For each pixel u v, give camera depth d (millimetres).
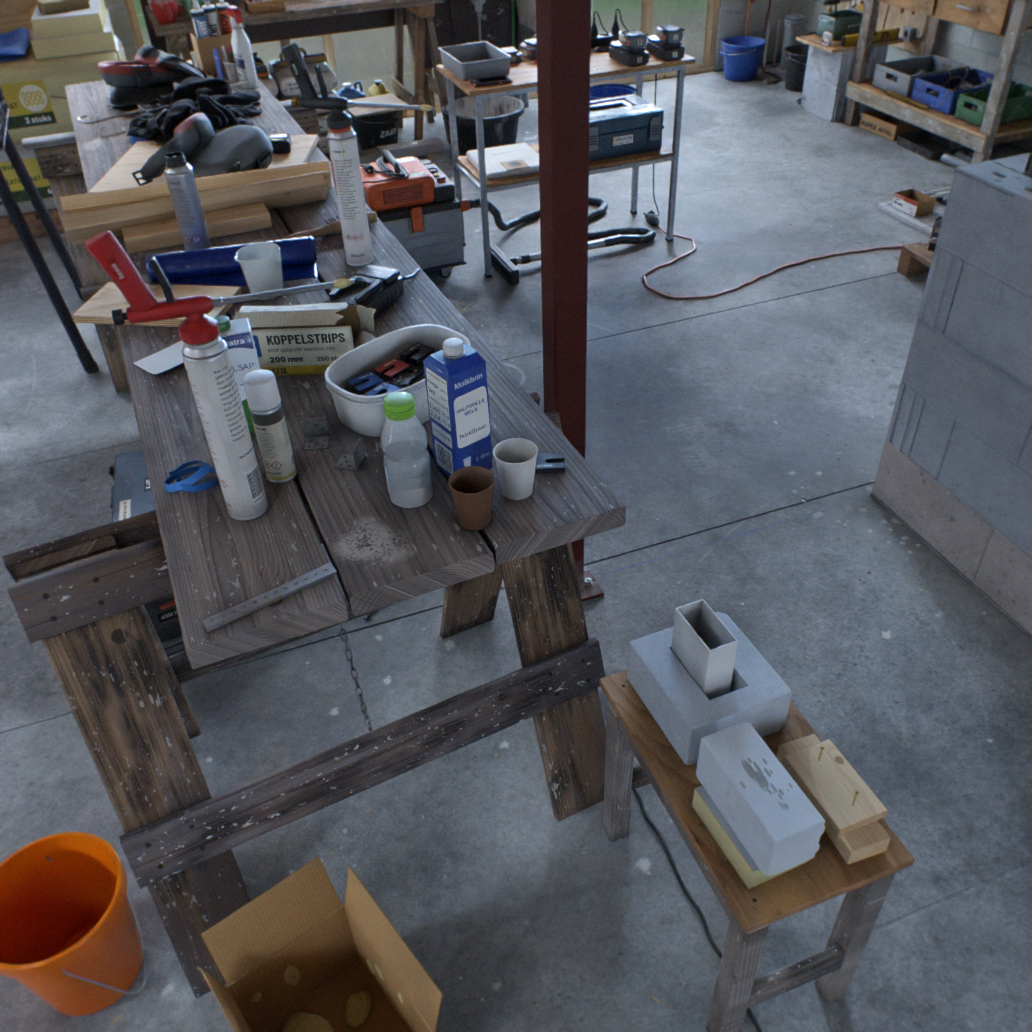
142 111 3193
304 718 2323
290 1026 1715
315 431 1664
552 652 1946
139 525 1582
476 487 1469
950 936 1843
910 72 5468
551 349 2106
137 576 1531
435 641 2507
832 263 4193
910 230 4435
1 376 3700
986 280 2271
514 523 1465
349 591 1363
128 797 1645
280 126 3097
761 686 1604
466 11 5776
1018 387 2262
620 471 3059
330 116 2031
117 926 1711
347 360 1724
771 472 3023
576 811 2086
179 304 1281
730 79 6464
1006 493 2385
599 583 2655
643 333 3766
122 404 3502
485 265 4182
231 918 1622
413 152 5432
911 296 3921
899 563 2671
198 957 1786
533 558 1866
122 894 1699
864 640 2450
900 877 1941
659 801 2102
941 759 2159
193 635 1305
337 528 1473
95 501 3045
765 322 3797
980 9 4559
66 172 3270
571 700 1999
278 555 1429
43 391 3598
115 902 1672
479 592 2378
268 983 1696
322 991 1804
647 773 1679
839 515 2845
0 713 2374
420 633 2532
